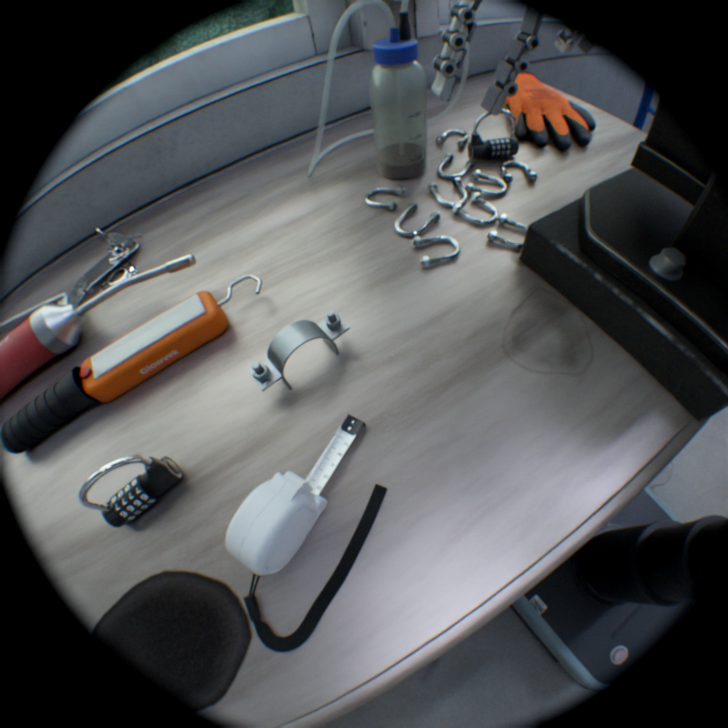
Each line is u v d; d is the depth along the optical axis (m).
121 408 0.330
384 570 0.241
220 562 0.252
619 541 0.629
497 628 0.901
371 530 0.255
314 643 0.220
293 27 0.461
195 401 0.325
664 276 0.254
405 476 0.272
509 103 0.520
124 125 0.442
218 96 0.470
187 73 0.437
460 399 0.300
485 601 0.224
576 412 0.283
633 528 0.633
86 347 0.376
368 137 0.536
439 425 0.290
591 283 0.300
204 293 0.351
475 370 0.312
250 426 0.307
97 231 0.407
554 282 0.341
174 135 0.459
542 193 0.427
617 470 0.256
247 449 0.296
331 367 0.328
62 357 0.374
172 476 0.270
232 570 0.249
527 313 0.337
